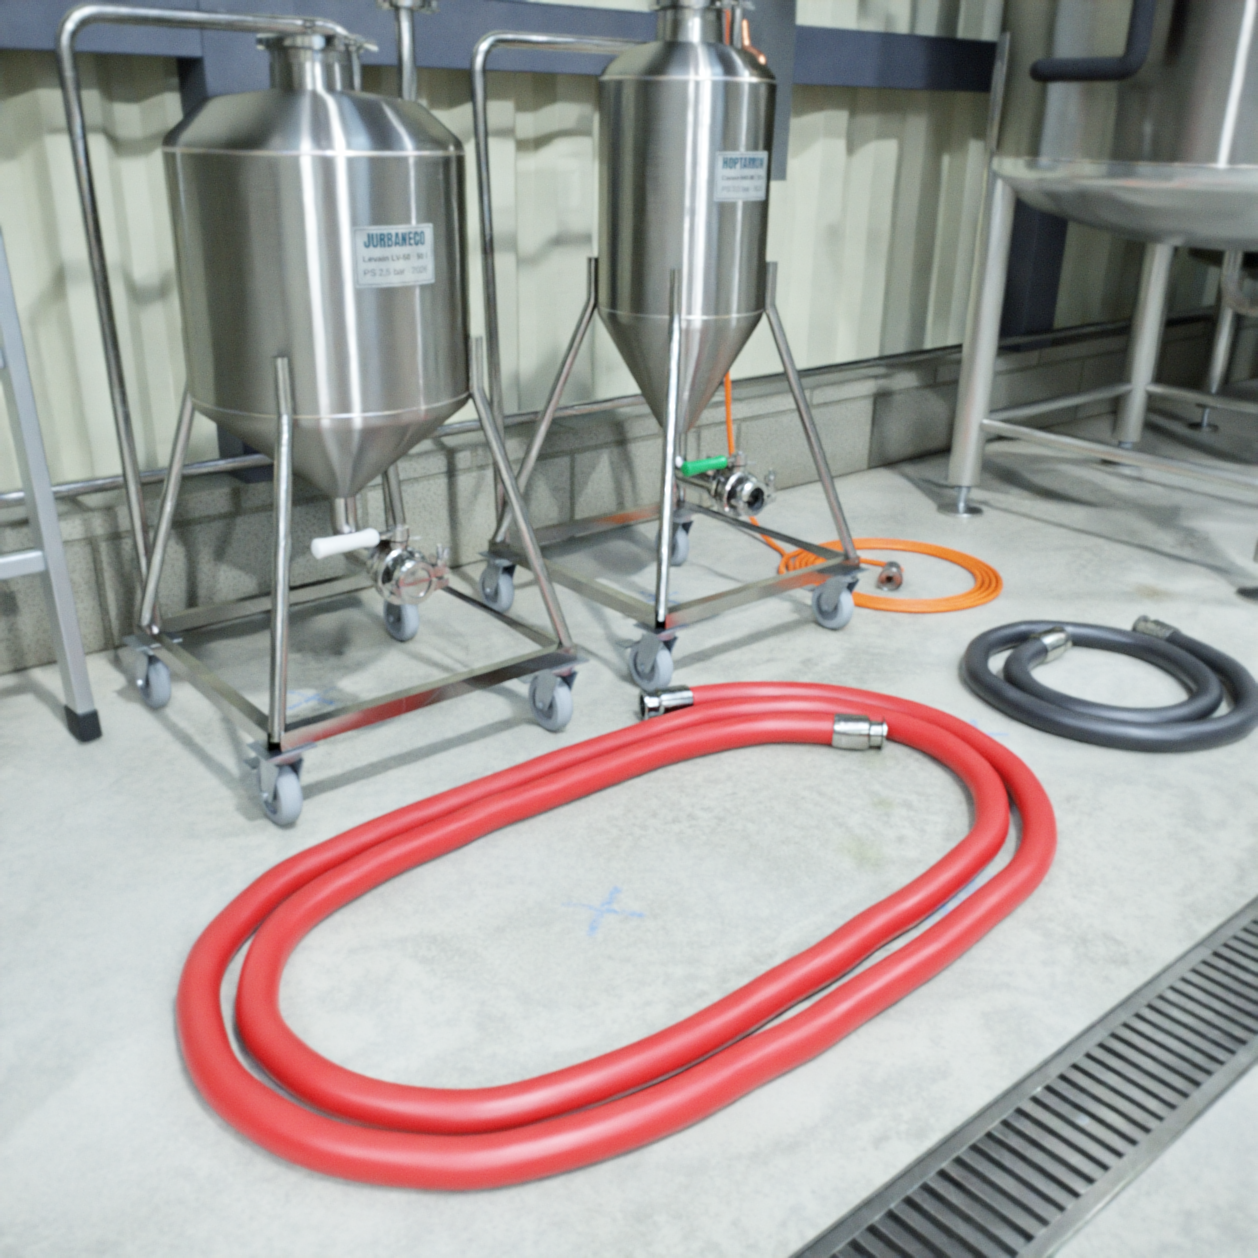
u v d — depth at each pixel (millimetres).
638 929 1442
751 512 2071
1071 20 2362
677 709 1918
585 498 2740
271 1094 1133
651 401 2124
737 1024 1247
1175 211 2358
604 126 1945
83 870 1533
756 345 3101
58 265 2027
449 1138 1088
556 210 2606
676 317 1952
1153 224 2440
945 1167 1124
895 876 1553
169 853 1571
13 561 1730
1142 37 2151
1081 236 3874
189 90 2024
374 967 1369
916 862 1584
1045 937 1443
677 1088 1147
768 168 1969
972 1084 1220
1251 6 2133
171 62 2038
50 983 1334
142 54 1905
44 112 1942
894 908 1419
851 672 2125
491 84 2420
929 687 2074
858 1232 1057
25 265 2026
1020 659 2078
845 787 1758
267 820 1648
